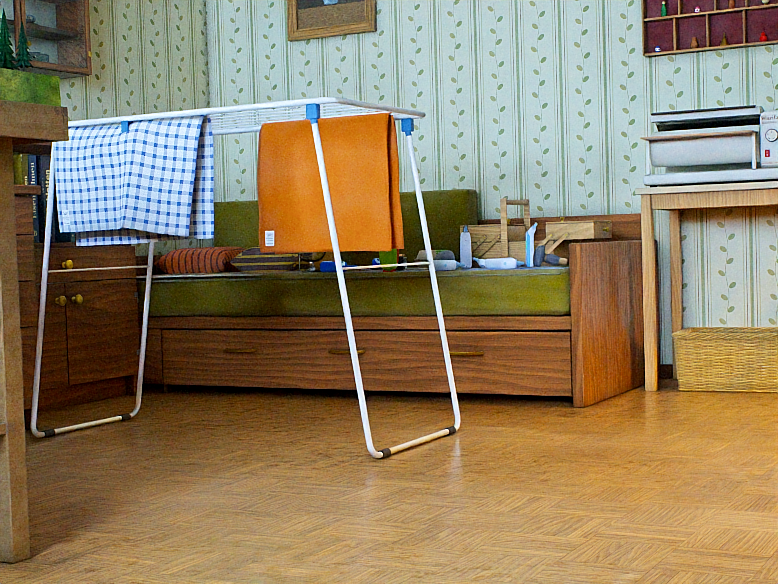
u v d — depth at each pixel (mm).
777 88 4542
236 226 5450
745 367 4277
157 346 4806
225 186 5673
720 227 4660
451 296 4216
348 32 5303
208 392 4796
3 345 2223
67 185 3575
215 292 4660
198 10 5625
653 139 4365
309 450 3368
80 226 3564
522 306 4101
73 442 3645
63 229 3610
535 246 4511
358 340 4398
